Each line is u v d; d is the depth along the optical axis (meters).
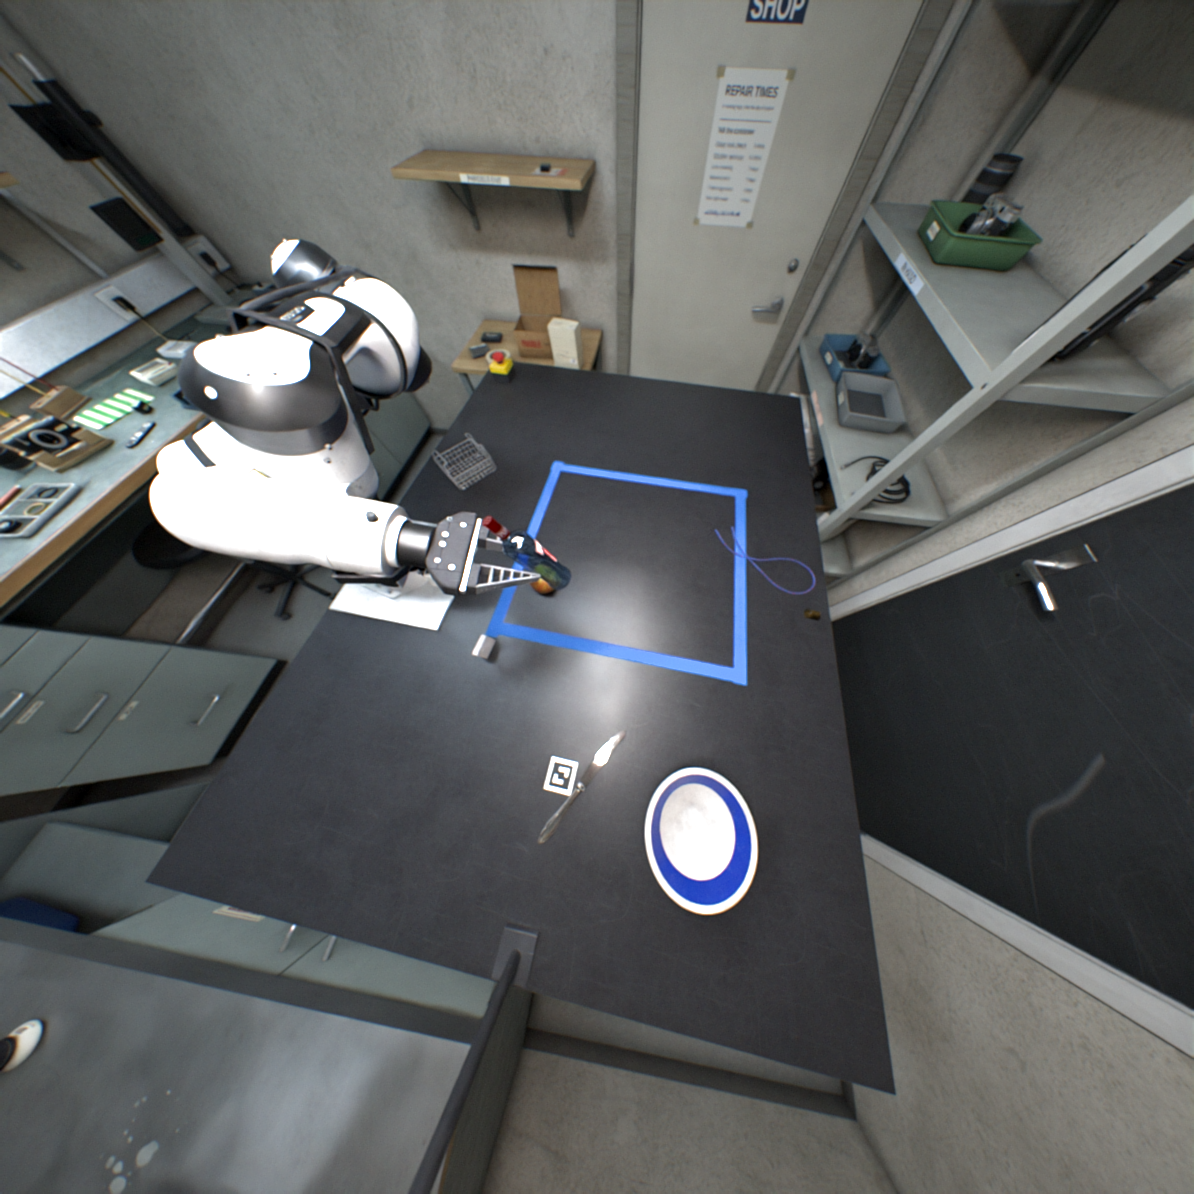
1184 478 0.481
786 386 1.575
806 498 0.879
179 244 1.273
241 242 1.342
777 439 0.992
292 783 0.552
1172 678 0.474
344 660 0.653
